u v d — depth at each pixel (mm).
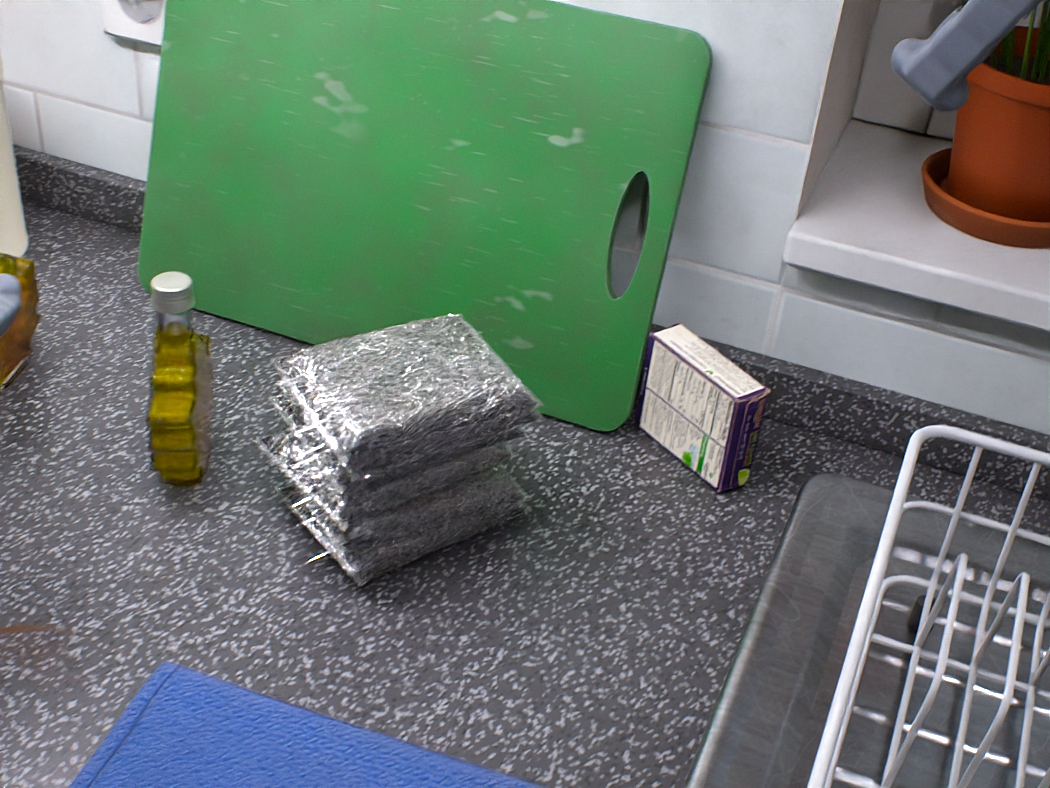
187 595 734
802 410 898
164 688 673
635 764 662
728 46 808
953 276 806
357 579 743
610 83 825
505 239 872
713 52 813
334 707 678
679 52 806
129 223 1052
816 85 799
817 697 713
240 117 917
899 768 678
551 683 702
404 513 749
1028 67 840
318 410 707
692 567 784
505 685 698
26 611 716
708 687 708
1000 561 729
